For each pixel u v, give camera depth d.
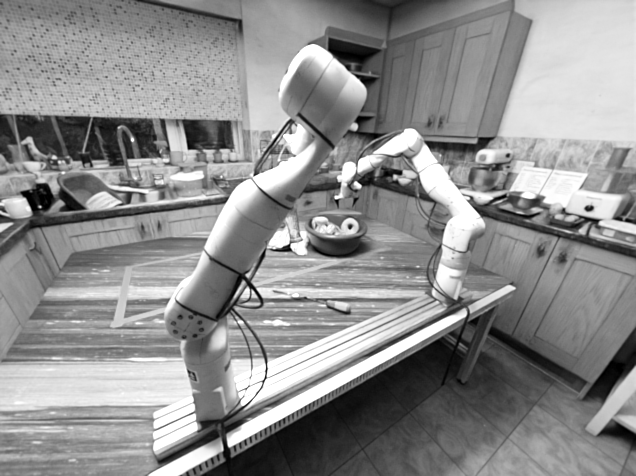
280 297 1.041
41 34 1.484
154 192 1.871
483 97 1.737
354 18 2.355
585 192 1.427
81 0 1.514
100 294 1.036
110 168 1.903
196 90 1.972
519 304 1.552
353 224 1.442
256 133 2.282
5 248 1.039
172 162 2.072
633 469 1.125
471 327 1.912
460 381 1.482
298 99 0.318
